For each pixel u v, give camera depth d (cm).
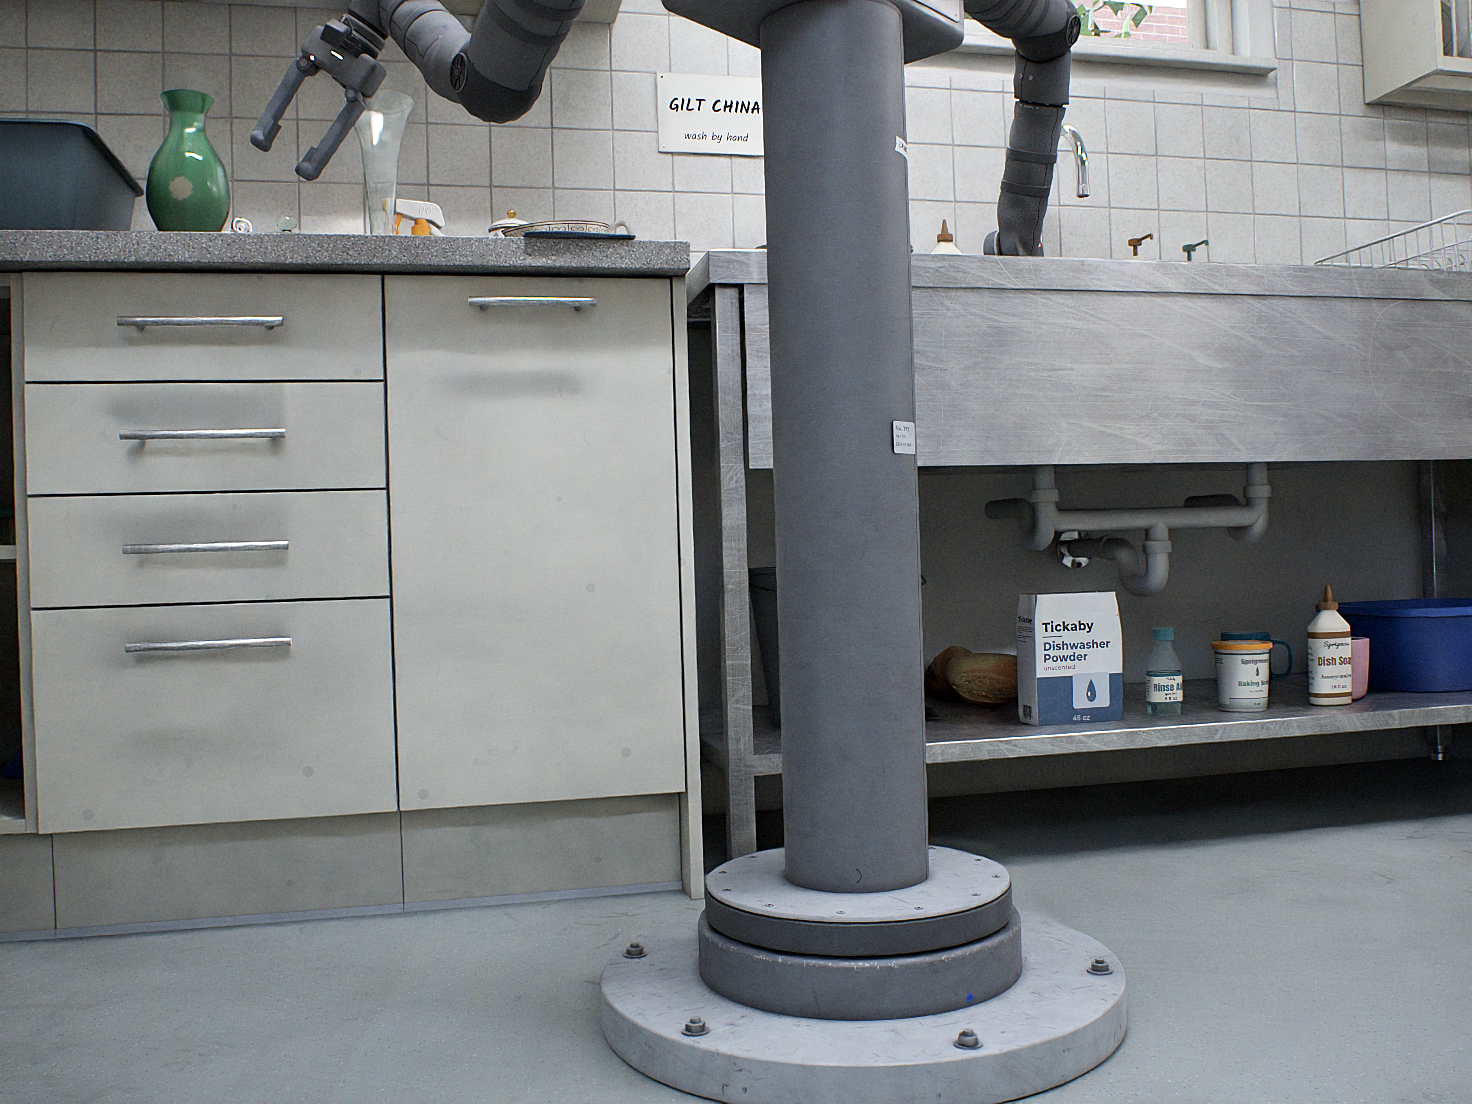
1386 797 234.2
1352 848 197.1
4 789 186.7
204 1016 138.1
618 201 238.2
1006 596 255.3
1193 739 196.7
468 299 174.9
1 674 212.4
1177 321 194.8
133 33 219.7
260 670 168.6
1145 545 226.5
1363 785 246.3
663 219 240.1
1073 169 258.7
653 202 239.7
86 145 168.0
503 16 135.3
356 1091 117.6
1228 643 212.0
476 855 180.9
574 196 236.4
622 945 160.7
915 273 184.9
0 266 160.9
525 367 176.5
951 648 242.7
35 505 162.6
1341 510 272.6
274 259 165.5
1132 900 173.4
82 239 160.4
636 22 239.2
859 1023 118.6
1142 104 262.2
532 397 176.7
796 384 130.5
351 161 227.7
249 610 168.3
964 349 187.1
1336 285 200.4
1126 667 261.1
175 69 221.2
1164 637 205.9
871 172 129.1
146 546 161.6
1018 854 201.7
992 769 253.0
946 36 140.4
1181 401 194.8
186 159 173.5
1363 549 273.7
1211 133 265.7
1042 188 194.7
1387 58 266.2
